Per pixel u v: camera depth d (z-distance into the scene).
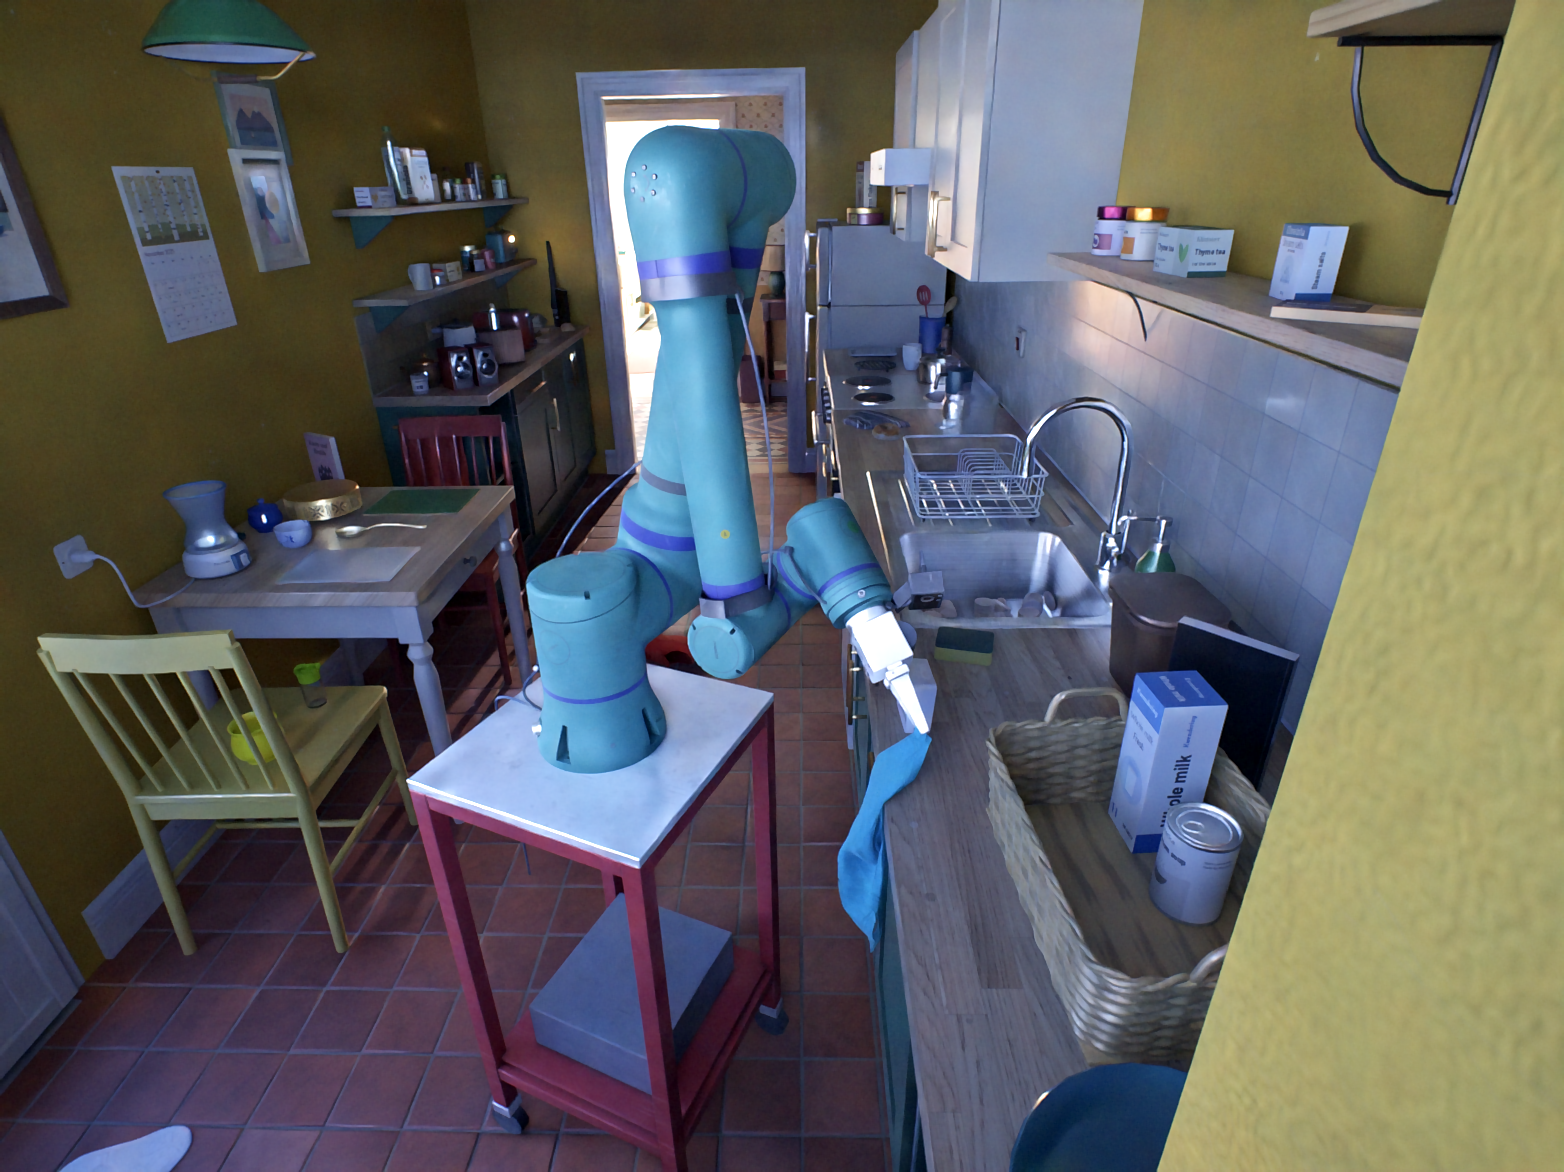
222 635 1.600
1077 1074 0.669
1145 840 0.987
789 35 4.191
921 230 3.208
